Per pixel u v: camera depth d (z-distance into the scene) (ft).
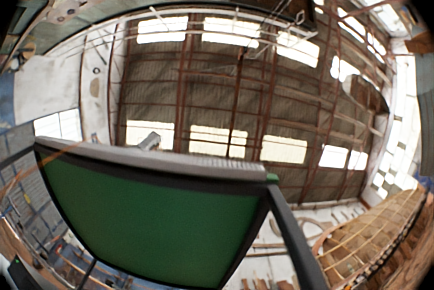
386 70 12.114
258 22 14.282
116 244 1.814
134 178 1.095
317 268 0.411
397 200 4.247
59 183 1.365
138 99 18.671
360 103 12.452
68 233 8.220
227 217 1.371
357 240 4.173
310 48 15.301
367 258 2.779
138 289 7.239
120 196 1.322
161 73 17.994
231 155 20.161
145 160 1.086
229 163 1.171
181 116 18.494
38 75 4.192
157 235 1.551
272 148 20.181
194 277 2.151
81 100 10.977
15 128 2.891
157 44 16.484
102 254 2.213
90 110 12.910
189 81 17.907
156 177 1.082
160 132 19.616
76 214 1.618
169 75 18.133
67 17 1.865
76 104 10.331
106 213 1.471
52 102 6.875
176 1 3.696
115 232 1.639
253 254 12.499
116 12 3.407
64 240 7.473
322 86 18.362
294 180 21.060
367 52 11.743
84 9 2.073
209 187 1.103
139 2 3.173
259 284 8.866
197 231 1.473
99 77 12.949
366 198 19.262
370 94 11.783
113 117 18.159
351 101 18.585
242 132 19.617
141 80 18.166
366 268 2.039
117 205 1.383
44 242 4.403
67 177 1.293
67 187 1.371
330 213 18.661
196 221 1.403
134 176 1.087
